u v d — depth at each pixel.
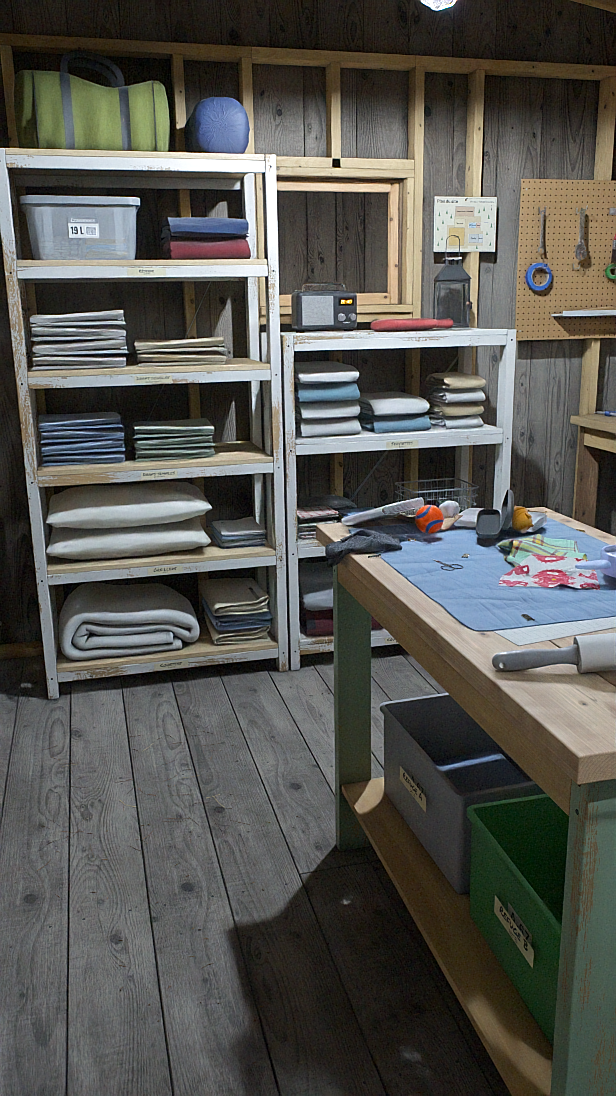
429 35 3.532
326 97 3.483
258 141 3.472
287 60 3.363
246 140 2.998
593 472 4.030
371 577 1.742
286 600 3.405
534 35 3.636
